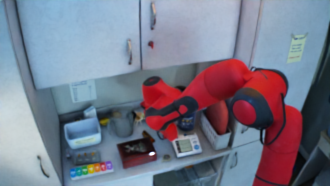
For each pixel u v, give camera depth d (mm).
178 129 1511
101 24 908
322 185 1627
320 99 2133
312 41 1125
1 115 814
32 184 1063
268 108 589
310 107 2282
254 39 1024
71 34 889
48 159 1007
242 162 1529
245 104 594
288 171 669
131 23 946
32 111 868
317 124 2211
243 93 603
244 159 1516
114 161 1301
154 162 1305
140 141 1323
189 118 1437
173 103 809
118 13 905
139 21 953
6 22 648
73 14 849
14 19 732
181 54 1100
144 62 1064
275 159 654
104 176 1218
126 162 1238
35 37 843
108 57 996
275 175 673
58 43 890
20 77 766
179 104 795
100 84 1489
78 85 1440
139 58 1045
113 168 1263
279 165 656
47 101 1218
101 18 895
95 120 1445
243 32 1085
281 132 612
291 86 1264
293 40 1074
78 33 897
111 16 903
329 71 1967
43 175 1052
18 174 1000
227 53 1178
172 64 1115
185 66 1615
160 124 892
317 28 1086
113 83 1515
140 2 910
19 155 943
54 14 823
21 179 1023
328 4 1020
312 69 1251
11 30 691
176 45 1066
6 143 888
